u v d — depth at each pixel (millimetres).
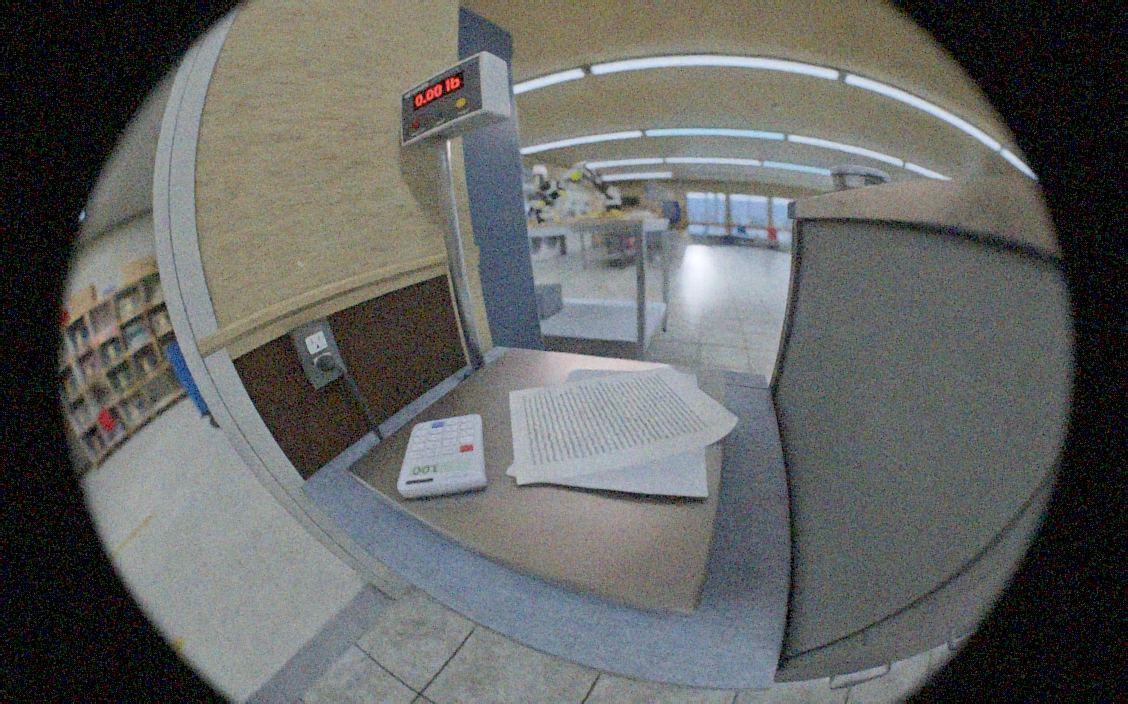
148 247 1012
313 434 431
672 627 201
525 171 5694
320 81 251
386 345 580
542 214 1798
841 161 3565
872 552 119
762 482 363
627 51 1566
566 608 238
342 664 306
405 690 292
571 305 2245
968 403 70
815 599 158
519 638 204
